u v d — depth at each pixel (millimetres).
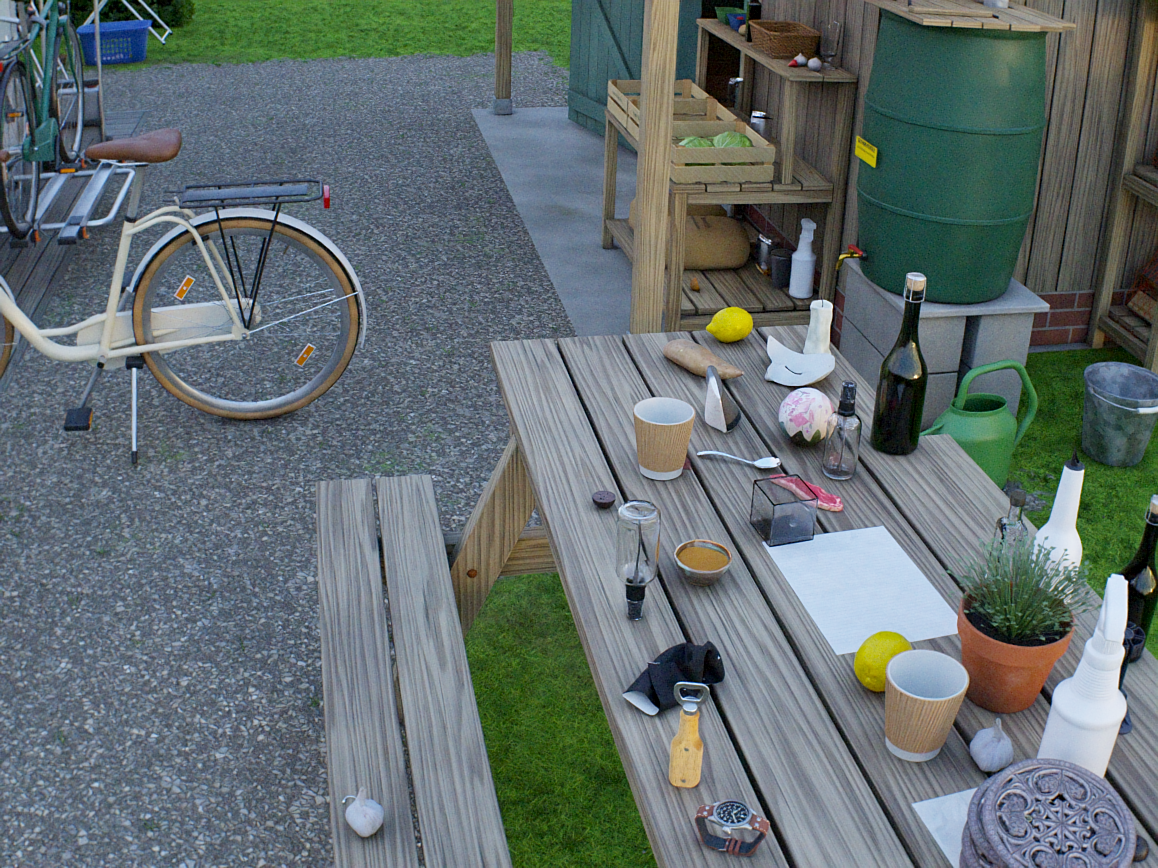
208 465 3545
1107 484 3733
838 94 4290
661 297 4249
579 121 7318
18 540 3091
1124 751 1515
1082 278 4638
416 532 2478
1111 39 4270
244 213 3454
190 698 2602
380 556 2492
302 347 4339
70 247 5163
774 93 5054
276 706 2612
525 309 4764
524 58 9246
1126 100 4371
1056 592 1692
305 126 7170
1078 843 1235
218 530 3235
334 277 3636
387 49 9421
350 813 1705
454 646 2149
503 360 2526
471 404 4015
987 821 1248
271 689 2663
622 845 2319
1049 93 4293
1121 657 1335
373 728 1933
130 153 3248
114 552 3091
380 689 2024
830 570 1894
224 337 3578
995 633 1577
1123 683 1648
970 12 3546
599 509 2025
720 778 1463
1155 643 2979
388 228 5547
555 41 9951
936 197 3703
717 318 2636
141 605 2895
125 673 2652
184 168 6311
